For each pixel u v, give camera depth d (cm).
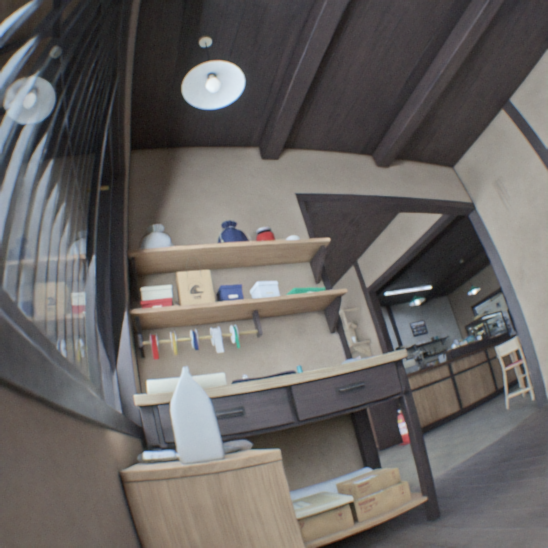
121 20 88.6
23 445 15.8
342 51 181.8
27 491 13.6
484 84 214.8
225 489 50.1
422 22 162.6
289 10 149.7
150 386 109.3
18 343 18.3
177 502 46.7
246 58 175.7
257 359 176.7
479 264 676.5
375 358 134.2
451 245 541.0
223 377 119.5
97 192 83.9
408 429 129.5
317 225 395.3
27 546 9.9
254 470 53.1
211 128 220.4
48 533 13.5
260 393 117.4
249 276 197.3
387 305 761.6
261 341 181.8
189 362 166.2
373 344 479.4
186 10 136.4
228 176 227.0
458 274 672.3
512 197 253.5
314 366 183.1
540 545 47.0
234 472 52.0
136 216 194.7
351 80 204.8
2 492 10.5
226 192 220.3
